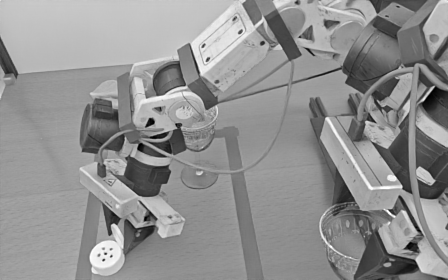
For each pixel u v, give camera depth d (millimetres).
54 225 678
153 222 563
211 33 493
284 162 745
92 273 617
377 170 320
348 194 433
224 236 647
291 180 716
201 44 497
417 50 280
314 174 723
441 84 276
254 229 653
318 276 597
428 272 315
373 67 334
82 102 886
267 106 850
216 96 511
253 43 456
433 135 322
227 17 486
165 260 625
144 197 566
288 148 768
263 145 776
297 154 756
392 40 326
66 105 882
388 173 318
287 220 662
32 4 853
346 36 470
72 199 711
